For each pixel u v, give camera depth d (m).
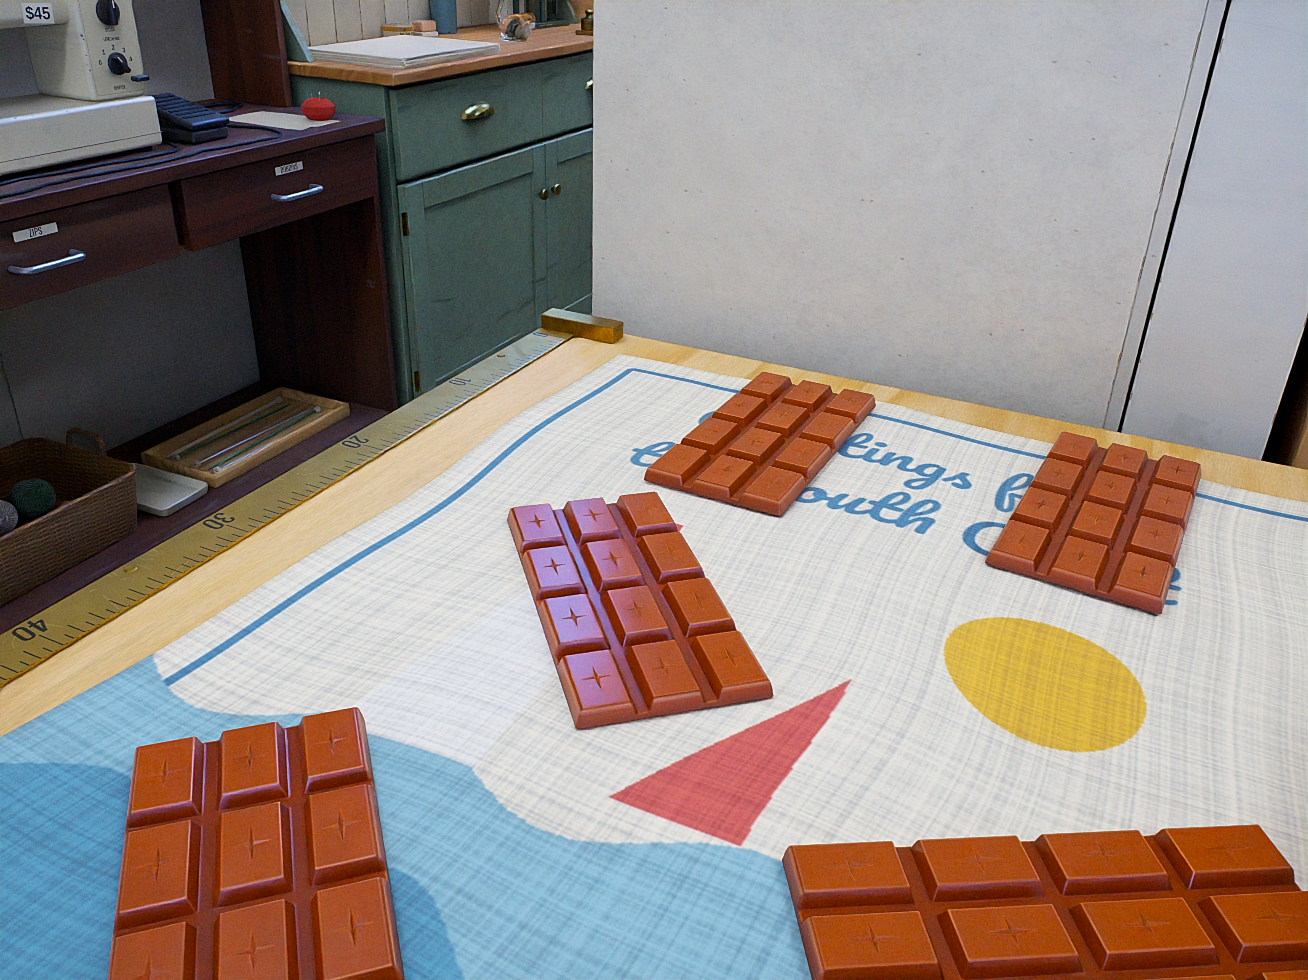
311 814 0.347
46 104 1.701
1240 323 0.629
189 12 2.220
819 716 0.409
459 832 0.353
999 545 0.506
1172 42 0.588
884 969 0.303
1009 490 0.575
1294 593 0.496
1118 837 0.349
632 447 0.608
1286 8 0.559
